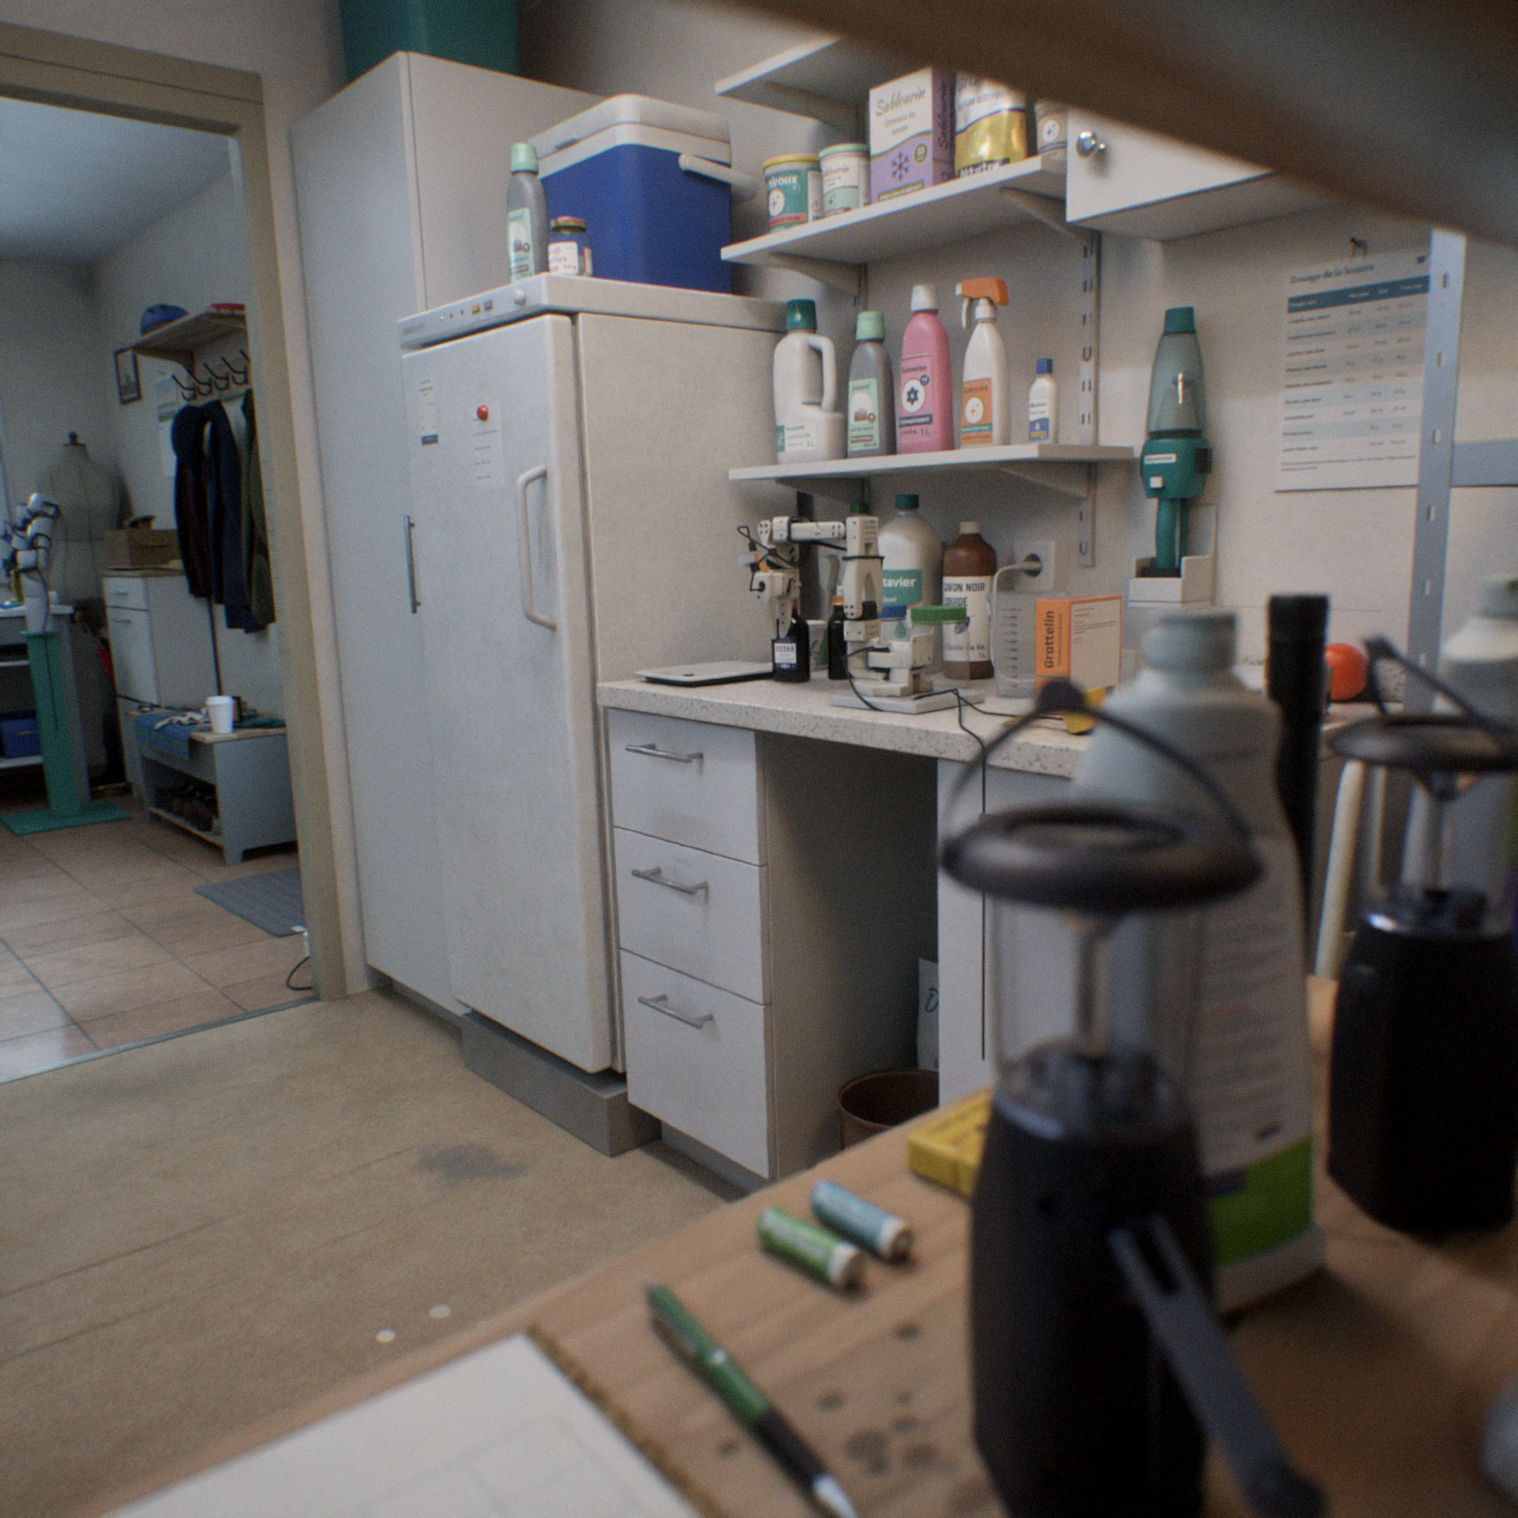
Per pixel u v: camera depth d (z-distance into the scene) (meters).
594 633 2.202
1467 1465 0.382
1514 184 0.070
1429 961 0.489
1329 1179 0.548
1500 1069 0.494
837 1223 0.515
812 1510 0.372
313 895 3.132
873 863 2.103
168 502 5.651
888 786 2.104
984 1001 1.594
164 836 5.031
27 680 6.071
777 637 2.098
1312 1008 0.738
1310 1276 0.479
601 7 2.804
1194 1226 0.342
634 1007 2.268
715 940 2.052
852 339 2.374
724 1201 2.177
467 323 2.251
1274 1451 0.295
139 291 5.540
